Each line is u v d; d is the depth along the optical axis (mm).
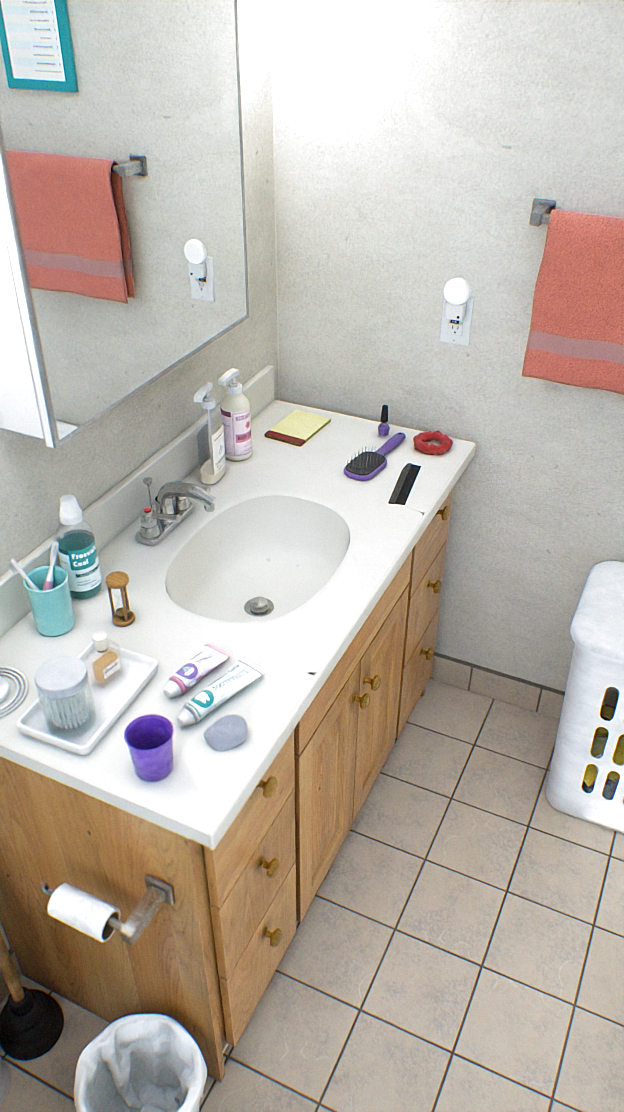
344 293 2057
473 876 2056
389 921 1962
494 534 2236
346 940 1925
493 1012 1793
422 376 2085
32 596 1438
